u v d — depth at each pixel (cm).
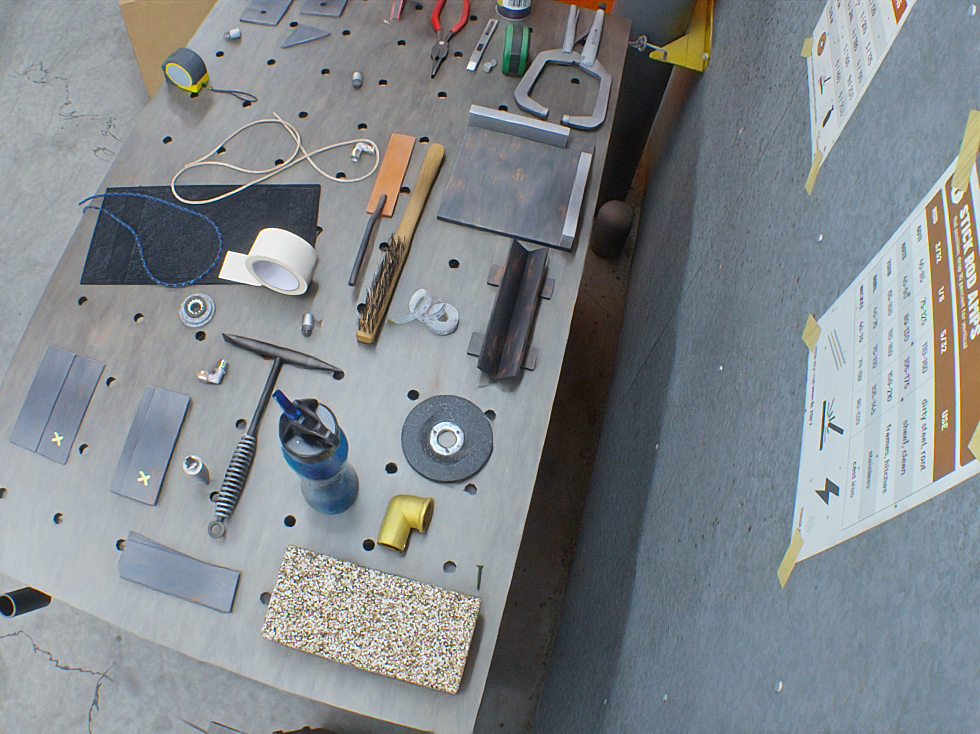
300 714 162.7
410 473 98.8
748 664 59.7
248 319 106.4
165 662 164.4
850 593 46.3
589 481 193.2
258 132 121.0
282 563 86.3
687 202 151.0
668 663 82.3
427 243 113.8
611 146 199.8
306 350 105.1
